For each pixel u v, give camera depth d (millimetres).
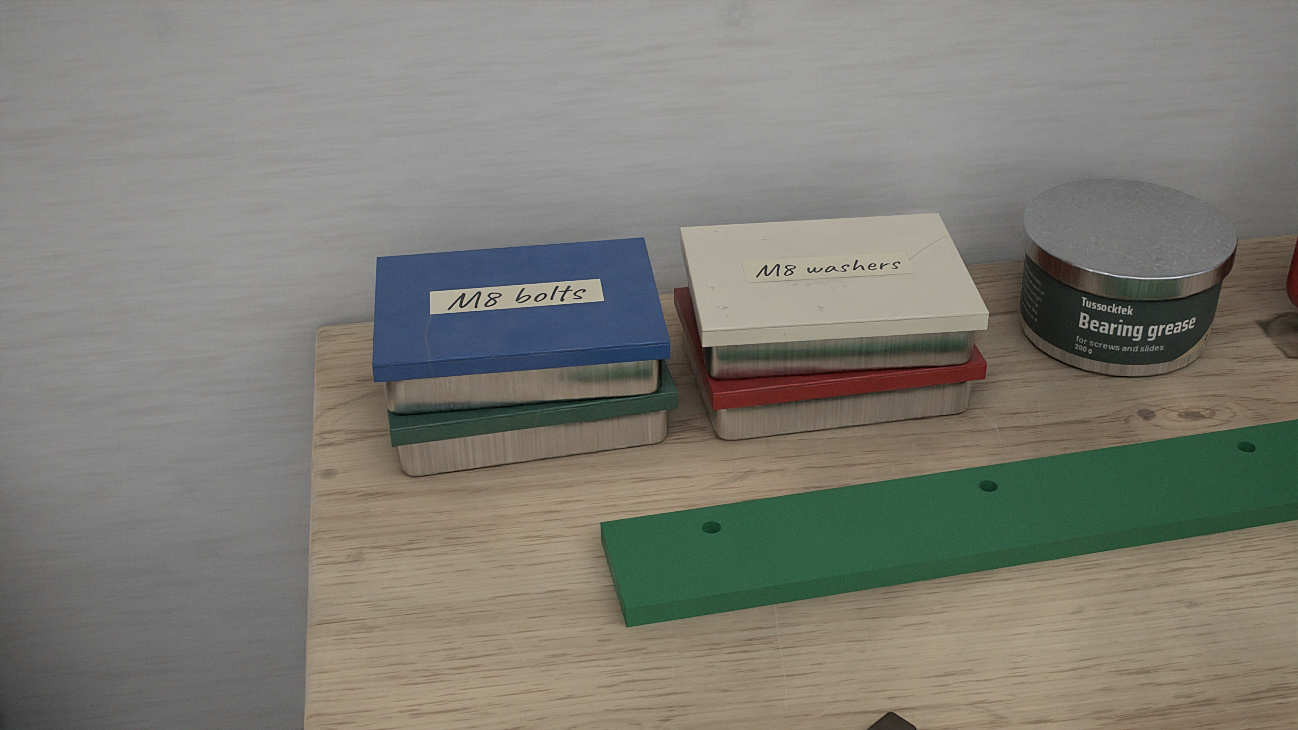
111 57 660
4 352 727
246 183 701
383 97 689
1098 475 619
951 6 708
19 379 736
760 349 637
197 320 734
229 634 838
